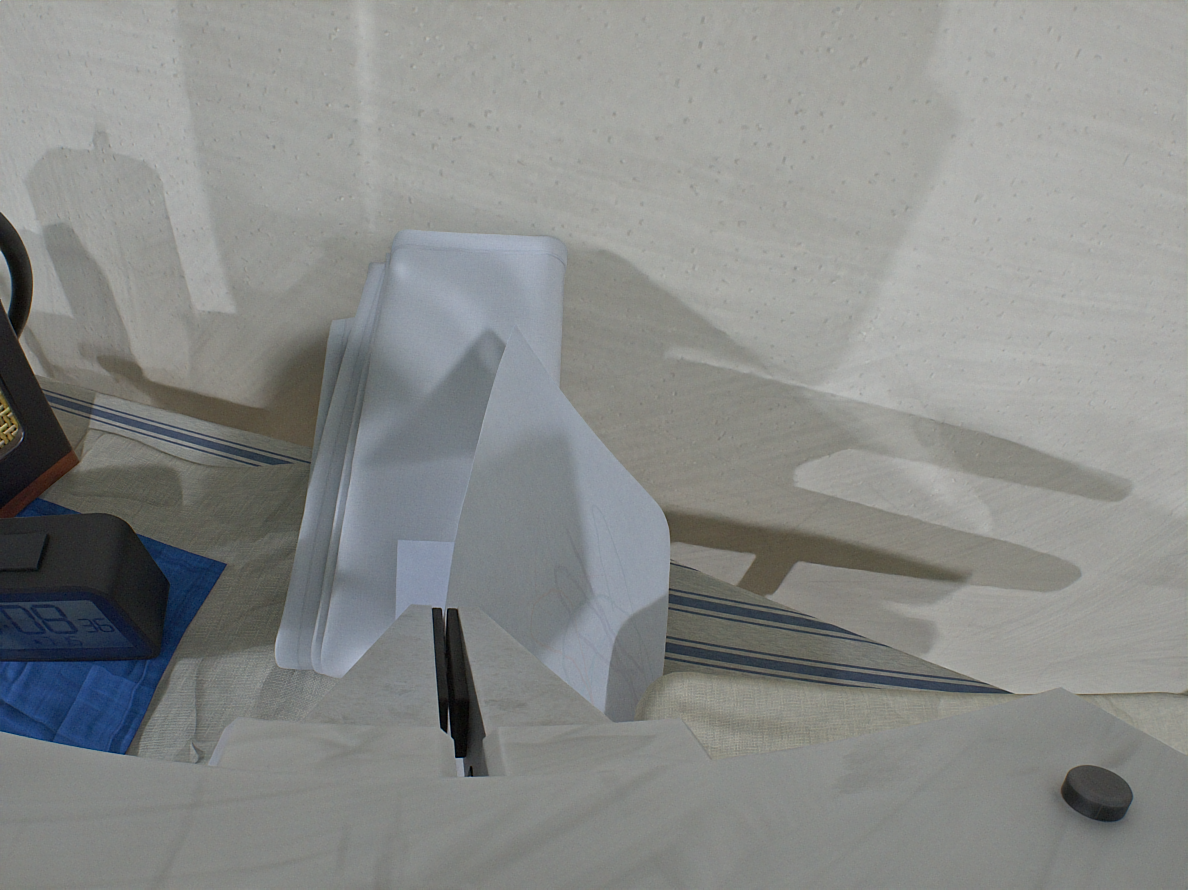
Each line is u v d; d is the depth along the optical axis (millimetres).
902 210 293
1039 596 517
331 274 376
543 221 333
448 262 314
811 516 476
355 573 256
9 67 272
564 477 220
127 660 241
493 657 85
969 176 272
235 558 295
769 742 168
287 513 321
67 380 499
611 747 55
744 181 299
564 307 372
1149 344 312
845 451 422
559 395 253
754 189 301
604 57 264
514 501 170
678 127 285
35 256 390
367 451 273
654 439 441
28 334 460
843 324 350
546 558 181
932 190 282
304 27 264
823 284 334
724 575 551
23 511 278
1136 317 302
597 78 272
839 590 546
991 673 639
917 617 565
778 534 498
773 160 289
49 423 279
